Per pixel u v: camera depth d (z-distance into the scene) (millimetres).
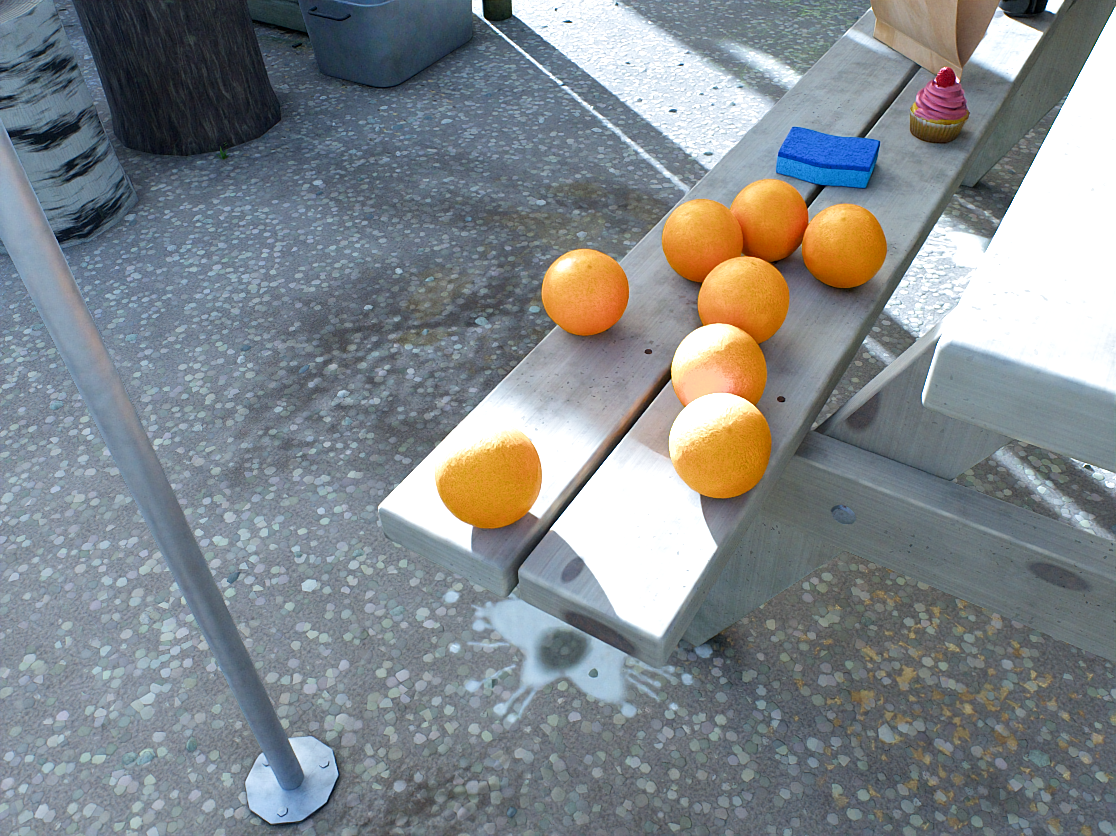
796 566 946
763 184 901
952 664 1106
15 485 1360
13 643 1167
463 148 2042
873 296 895
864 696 1080
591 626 667
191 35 1917
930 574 800
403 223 1833
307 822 995
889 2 1242
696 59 2333
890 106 1175
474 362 1526
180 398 1485
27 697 1112
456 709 1084
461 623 1168
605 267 816
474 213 1851
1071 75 1650
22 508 1328
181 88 1975
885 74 1238
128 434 658
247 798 1016
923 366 726
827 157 1033
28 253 552
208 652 1149
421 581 1216
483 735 1060
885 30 1297
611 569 675
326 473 1359
